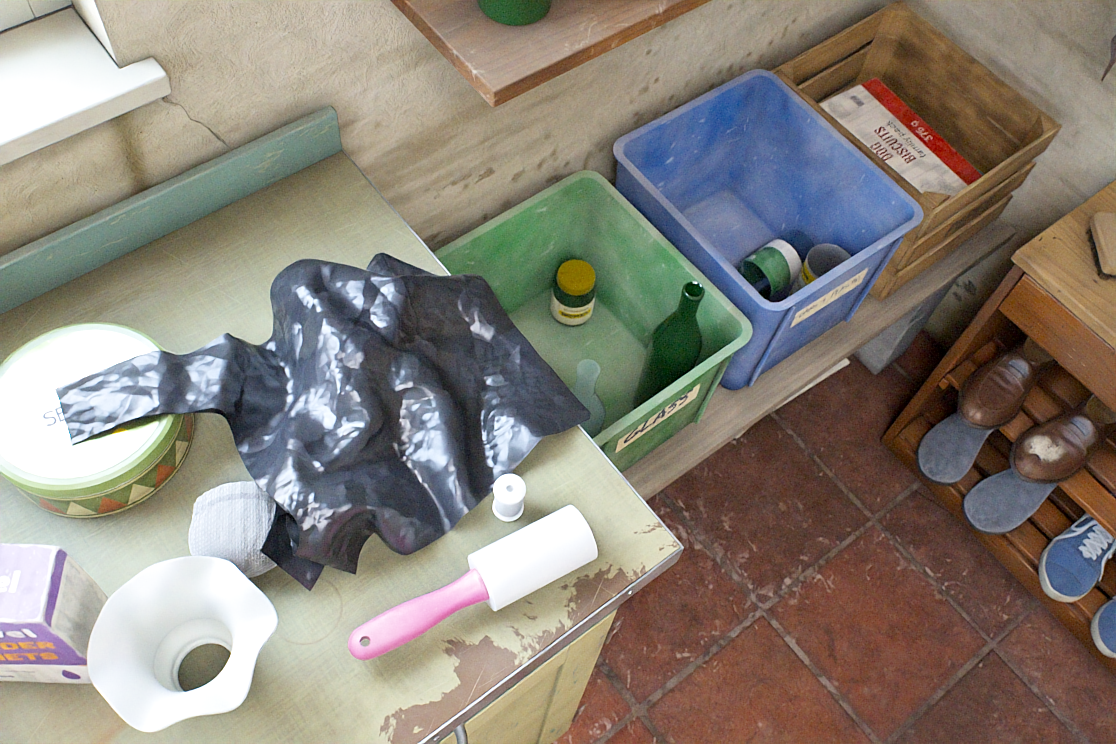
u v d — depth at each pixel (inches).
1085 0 60.71
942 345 85.52
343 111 44.61
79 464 33.84
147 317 39.92
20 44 36.03
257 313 40.40
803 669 70.83
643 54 56.28
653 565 36.34
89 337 36.30
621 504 37.44
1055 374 71.39
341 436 35.49
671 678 69.89
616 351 63.94
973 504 73.22
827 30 68.20
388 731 32.79
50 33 36.41
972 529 76.71
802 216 66.56
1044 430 67.14
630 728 67.93
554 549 34.29
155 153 39.70
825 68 72.30
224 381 36.03
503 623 34.86
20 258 38.08
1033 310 60.86
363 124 46.03
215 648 33.70
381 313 37.93
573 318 63.62
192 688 33.00
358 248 42.38
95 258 40.39
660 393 52.10
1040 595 74.22
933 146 68.79
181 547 35.34
